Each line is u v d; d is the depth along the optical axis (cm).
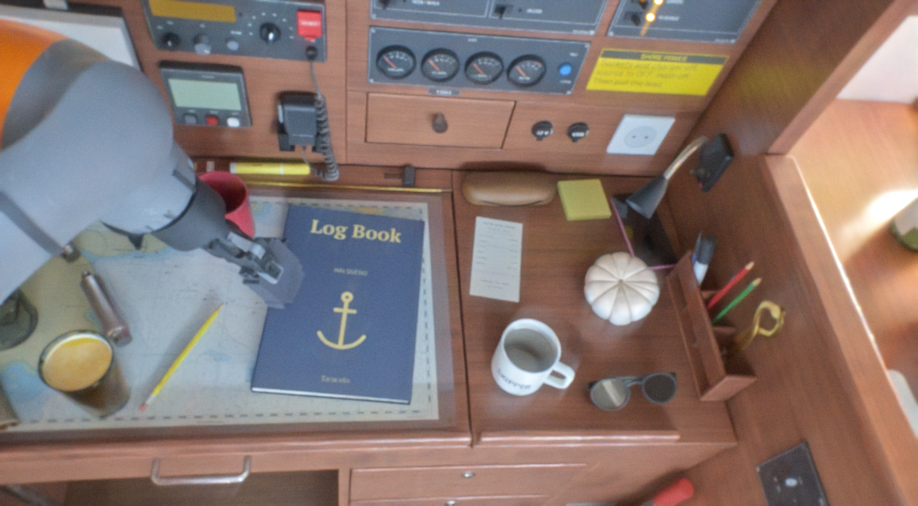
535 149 112.0
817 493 80.8
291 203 106.6
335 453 88.7
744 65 97.1
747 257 95.2
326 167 111.3
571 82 99.2
